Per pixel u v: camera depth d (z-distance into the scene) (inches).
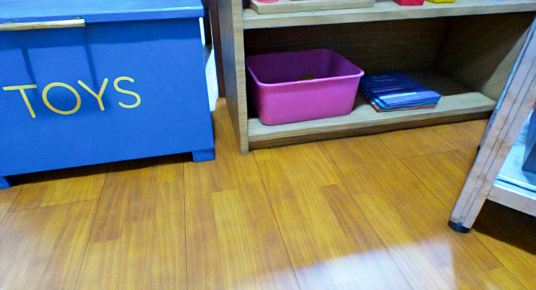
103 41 25.64
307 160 34.48
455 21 45.38
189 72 28.59
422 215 27.79
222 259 24.15
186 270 23.38
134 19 24.77
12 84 25.83
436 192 30.21
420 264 23.73
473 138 37.97
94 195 30.03
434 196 29.76
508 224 26.90
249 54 42.34
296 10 29.66
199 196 29.88
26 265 23.77
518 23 36.74
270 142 36.27
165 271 23.32
